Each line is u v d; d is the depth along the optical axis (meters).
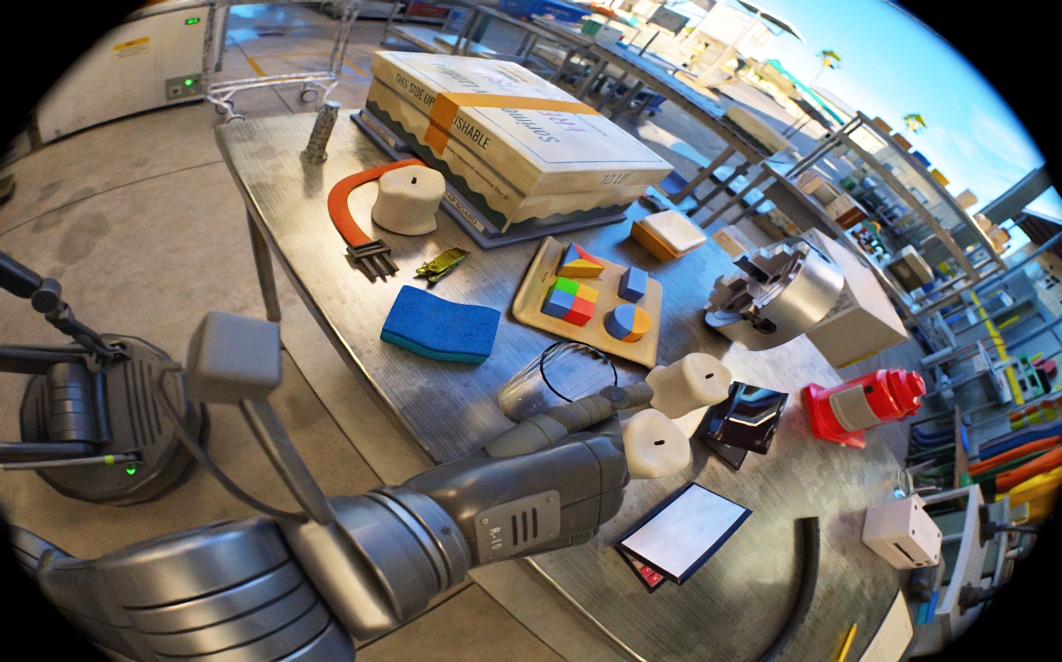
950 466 2.011
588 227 0.591
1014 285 6.468
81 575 0.075
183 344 1.024
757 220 3.260
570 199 0.470
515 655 0.884
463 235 0.479
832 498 0.485
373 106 0.515
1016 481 1.342
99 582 0.071
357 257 0.387
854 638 0.351
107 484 0.570
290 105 1.848
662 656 0.278
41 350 0.528
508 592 0.811
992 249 0.952
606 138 0.487
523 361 0.411
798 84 7.378
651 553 0.308
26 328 0.761
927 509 1.819
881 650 0.343
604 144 0.470
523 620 0.778
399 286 0.403
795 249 0.439
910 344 3.854
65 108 0.902
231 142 0.424
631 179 0.487
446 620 0.893
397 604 0.104
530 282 0.451
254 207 0.390
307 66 2.204
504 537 0.150
